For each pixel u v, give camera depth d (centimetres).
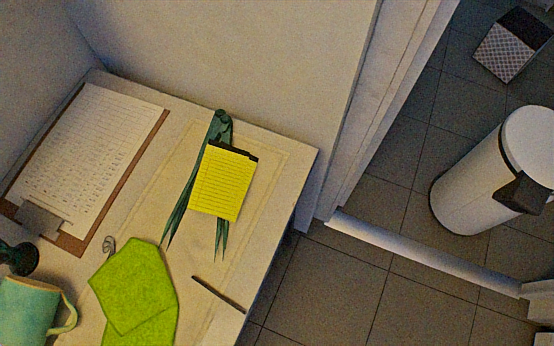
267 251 51.2
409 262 132.0
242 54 49.3
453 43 187.2
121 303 45.3
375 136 84.0
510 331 118.9
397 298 125.8
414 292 126.7
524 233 136.7
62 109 63.0
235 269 50.0
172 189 55.7
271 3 38.4
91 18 56.5
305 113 56.6
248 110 63.9
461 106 166.7
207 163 53.0
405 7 40.0
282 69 48.6
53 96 62.1
